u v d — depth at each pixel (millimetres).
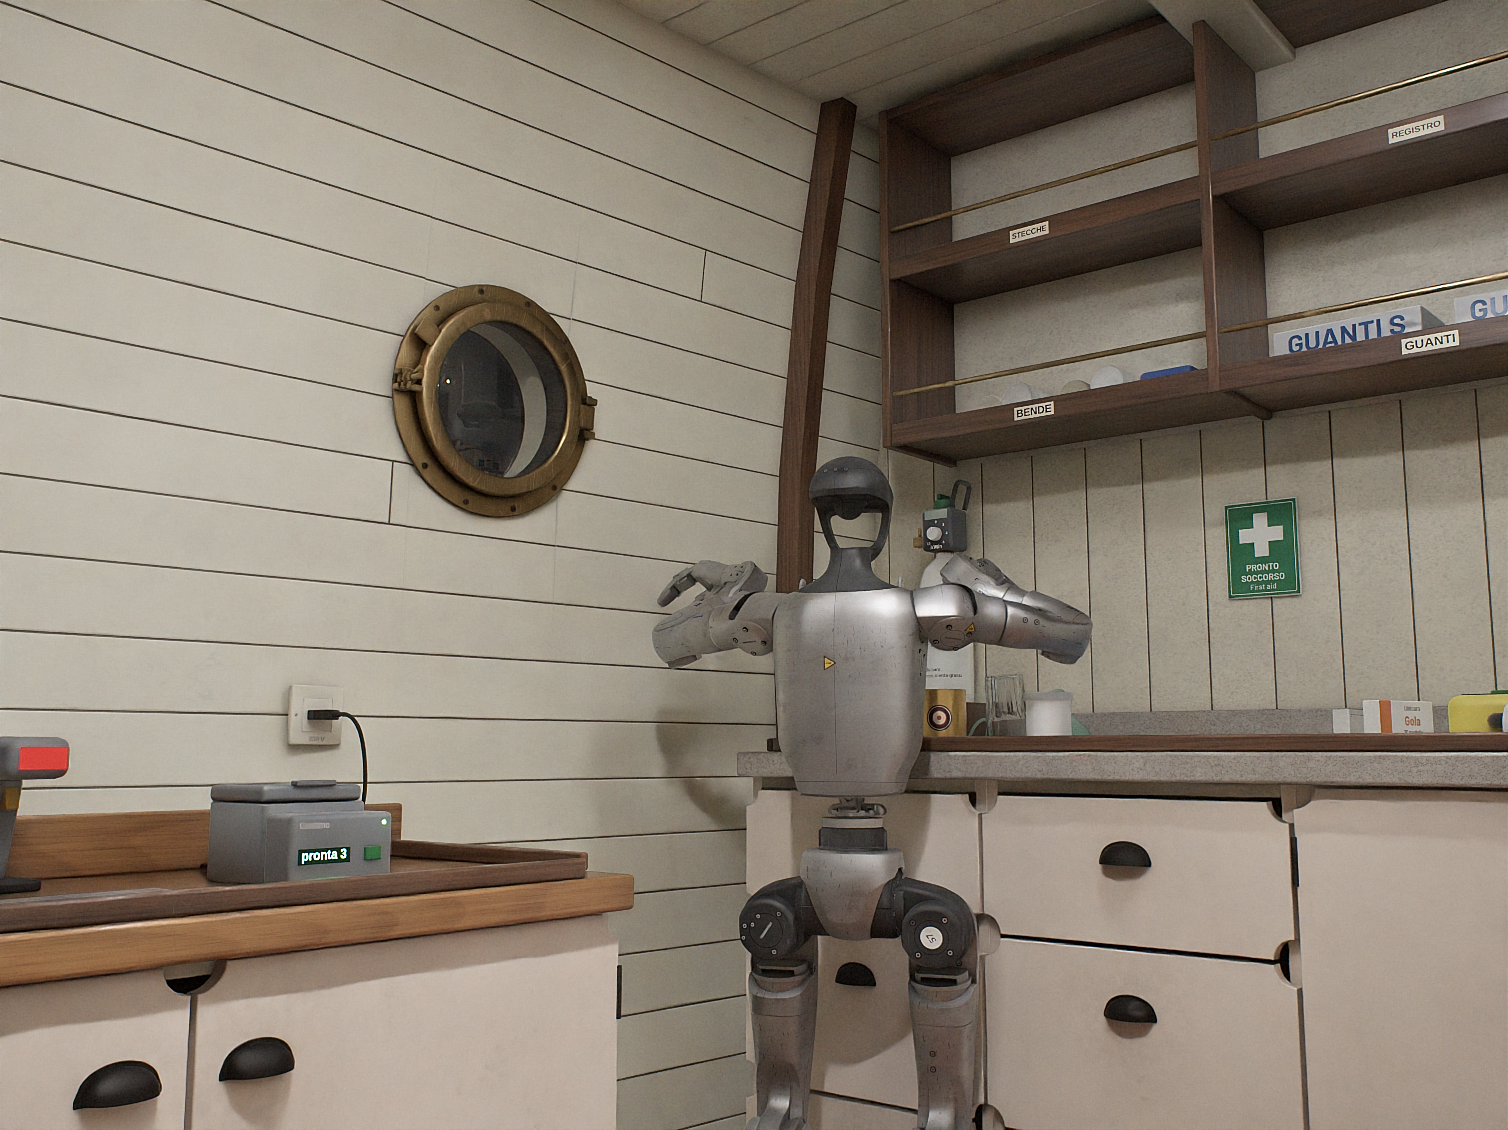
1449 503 2160
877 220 2833
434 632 2100
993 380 2700
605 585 2341
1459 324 1952
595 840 2266
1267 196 2234
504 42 2182
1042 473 2622
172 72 1832
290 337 1956
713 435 2538
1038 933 1904
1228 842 1750
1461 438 2158
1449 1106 1561
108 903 1130
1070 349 2600
